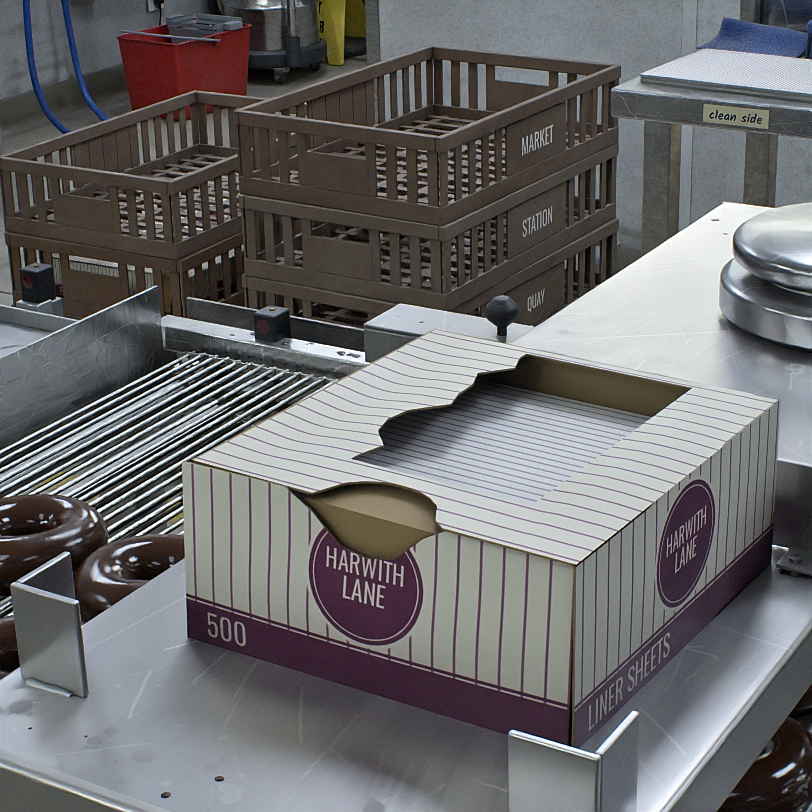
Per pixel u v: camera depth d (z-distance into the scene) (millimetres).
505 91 3348
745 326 955
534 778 544
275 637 654
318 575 634
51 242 3273
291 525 636
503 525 600
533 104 2966
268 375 1365
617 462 643
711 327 975
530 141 2985
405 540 614
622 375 731
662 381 715
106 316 1357
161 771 596
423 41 4336
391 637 623
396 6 4341
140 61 5986
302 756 602
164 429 1261
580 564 576
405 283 2959
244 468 648
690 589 656
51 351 1311
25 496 1094
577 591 578
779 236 966
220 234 3236
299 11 6418
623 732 543
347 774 592
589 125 3273
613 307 1009
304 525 633
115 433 1320
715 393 702
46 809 599
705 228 1143
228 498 648
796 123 2325
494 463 686
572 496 618
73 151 3449
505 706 608
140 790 586
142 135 3620
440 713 624
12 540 1035
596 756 530
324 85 3132
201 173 3152
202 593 668
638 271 1066
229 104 3701
